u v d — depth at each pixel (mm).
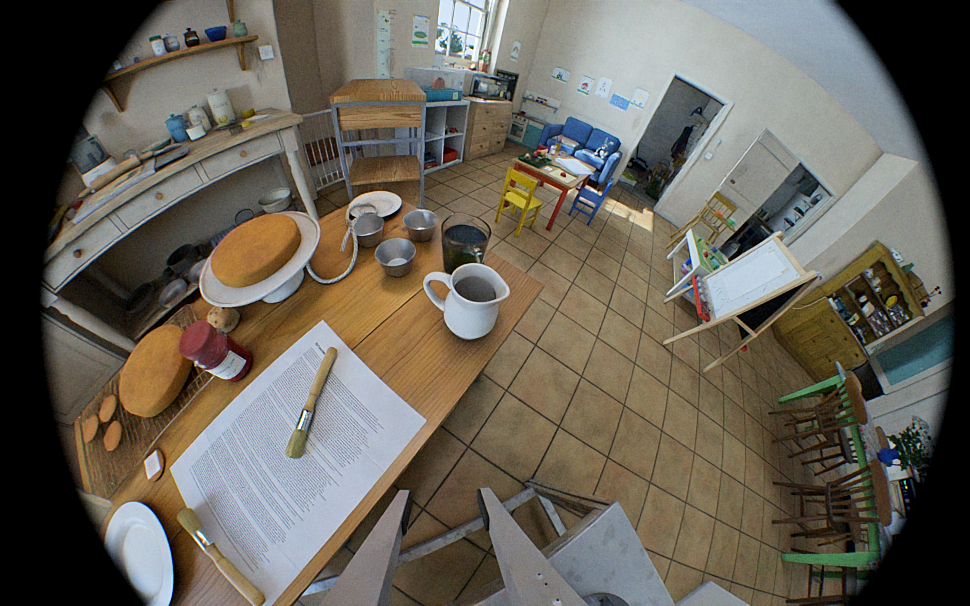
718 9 991
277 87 883
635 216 2948
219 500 173
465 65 2176
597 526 371
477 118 2266
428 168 2313
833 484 595
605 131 2999
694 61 1659
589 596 276
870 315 1206
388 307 445
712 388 1457
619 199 3184
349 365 361
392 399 349
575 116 3079
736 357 1758
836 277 1508
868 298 1188
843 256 1371
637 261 2201
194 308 312
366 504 250
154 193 412
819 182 1483
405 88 998
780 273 888
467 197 2150
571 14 1967
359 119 897
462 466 906
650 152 4705
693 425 1234
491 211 2082
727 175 2174
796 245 2047
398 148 2087
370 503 253
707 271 1588
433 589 579
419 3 1112
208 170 591
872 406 1240
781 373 1846
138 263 616
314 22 1135
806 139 1328
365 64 1333
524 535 79
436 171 2380
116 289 486
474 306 338
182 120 495
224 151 612
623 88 2416
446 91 1757
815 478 1057
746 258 1207
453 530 662
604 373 1339
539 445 1026
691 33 1436
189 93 471
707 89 1794
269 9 495
